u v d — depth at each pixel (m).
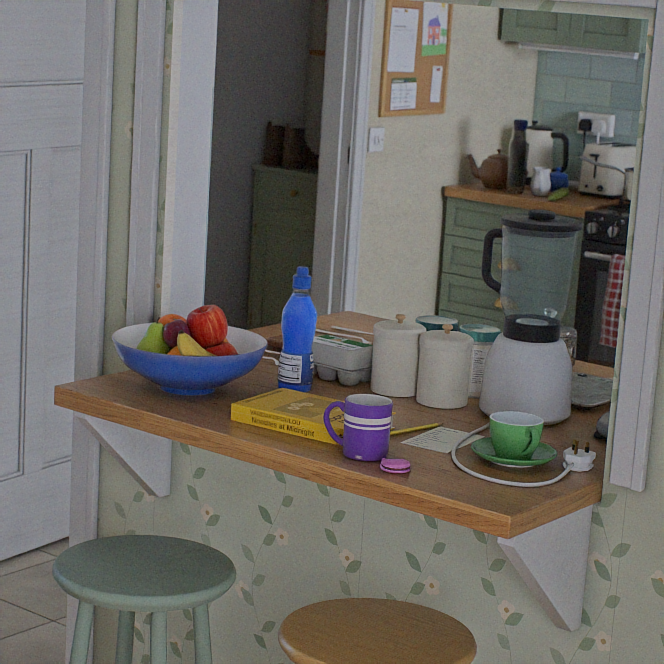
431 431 3.012
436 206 6.431
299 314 3.190
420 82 6.189
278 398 3.058
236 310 7.450
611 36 6.239
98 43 3.354
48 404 4.884
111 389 3.164
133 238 3.359
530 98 6.818
